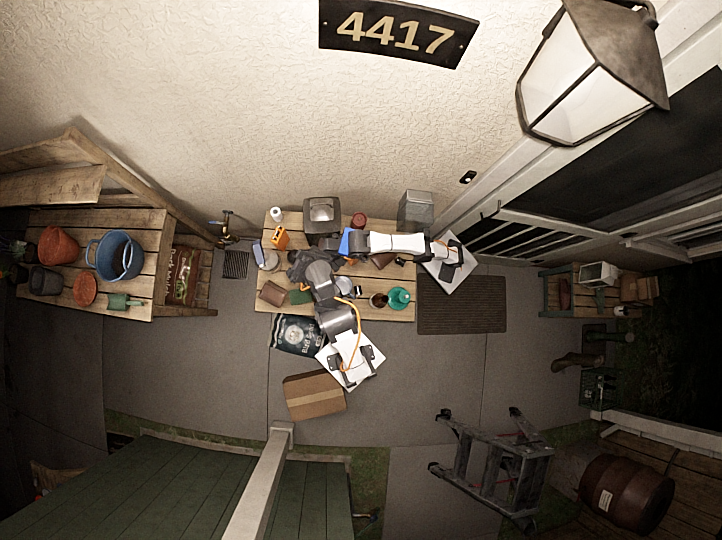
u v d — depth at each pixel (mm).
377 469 1884
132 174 834
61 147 539
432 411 1979
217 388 1803
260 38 410
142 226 1064
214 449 1737
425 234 934
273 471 1181
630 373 2298
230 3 324
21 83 308
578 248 1492
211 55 434
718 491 765
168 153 792
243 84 530
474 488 1530
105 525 682
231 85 529
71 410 1559
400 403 1958
